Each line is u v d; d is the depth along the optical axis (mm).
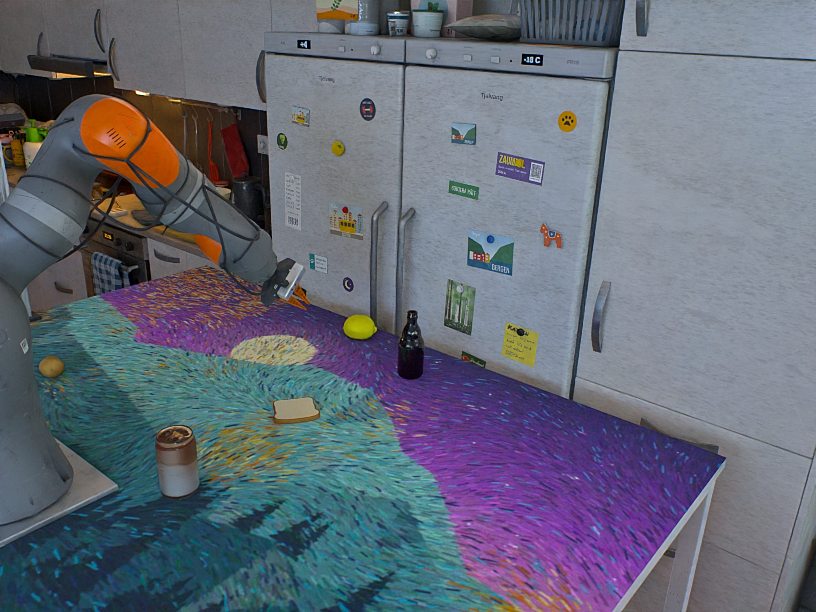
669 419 1819
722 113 1546
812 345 1555
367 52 2074
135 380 1860
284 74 2310
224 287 2502
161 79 3278
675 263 1701
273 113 2394
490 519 1383
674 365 1771
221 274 2625
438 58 1923
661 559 1945
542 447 1621
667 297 1736
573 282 1837
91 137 1299
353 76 2125
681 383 1772
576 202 1770
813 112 1437
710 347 1701
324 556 1276
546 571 1257
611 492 1473
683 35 1554
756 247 1574
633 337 1822
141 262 3276
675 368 1772
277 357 2007
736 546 1794
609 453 1606
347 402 1785
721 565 1835
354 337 2108
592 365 1921
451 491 1461
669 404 1808
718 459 1596
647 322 1787
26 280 1342
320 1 2339
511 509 1413
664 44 1584
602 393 1925
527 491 1468
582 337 1918
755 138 1517
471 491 1463
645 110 1649
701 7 1516
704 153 1592
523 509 1414
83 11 3546
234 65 2927
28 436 1332
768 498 1709
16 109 4611
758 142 1516
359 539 1320
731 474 1752
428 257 2127
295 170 2400
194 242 3017
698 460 1590
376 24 2227
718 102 1545
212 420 1689
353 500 1426
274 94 2366
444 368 1972
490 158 1896
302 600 1179
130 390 1811
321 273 2455
